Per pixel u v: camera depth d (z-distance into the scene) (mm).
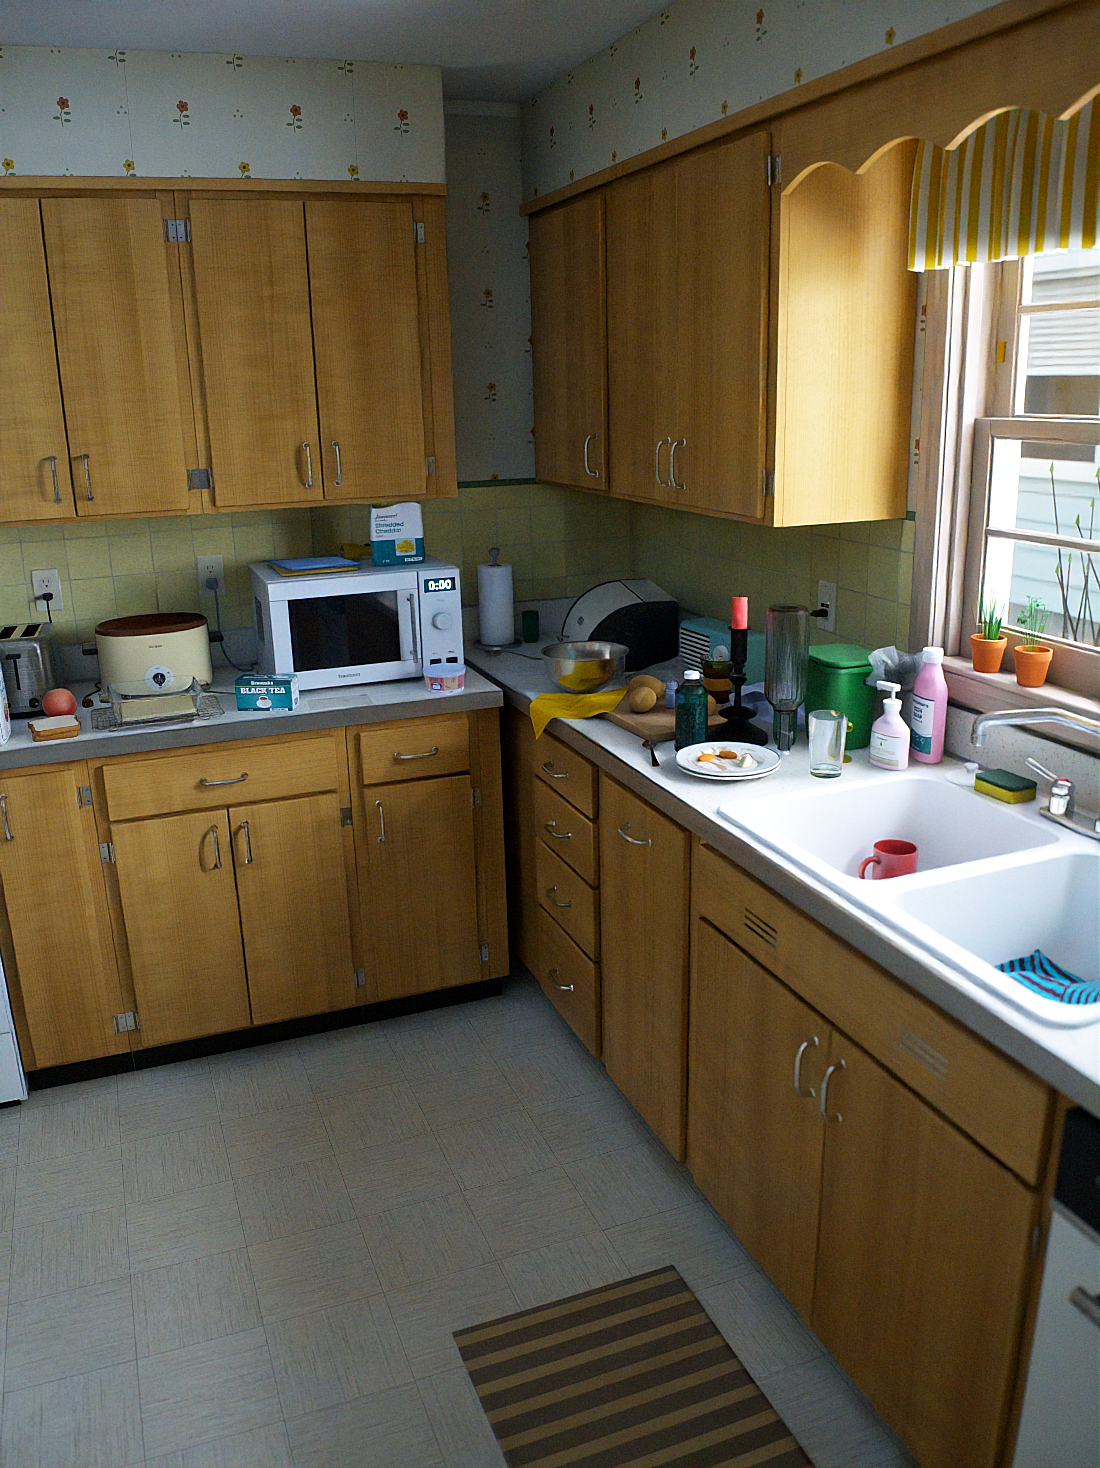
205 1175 2534
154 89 2552
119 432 2711
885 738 2240
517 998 3261
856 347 2246
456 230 3201
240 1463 1822
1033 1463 1404
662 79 2419
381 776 2877
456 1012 3195
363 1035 3089
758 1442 1834
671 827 2195
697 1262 2246
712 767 2248
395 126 2760
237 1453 1840
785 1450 1817
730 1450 1822
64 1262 2271
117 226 2594
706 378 2411
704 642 2886
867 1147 1699
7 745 2566
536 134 3088
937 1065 1518
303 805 2823
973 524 2298
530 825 3040
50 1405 1931
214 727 2680
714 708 2567
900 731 2222
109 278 2617
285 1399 1946
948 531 2310
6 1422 1895
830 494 2310
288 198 2729
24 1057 2749
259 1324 2113
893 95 1783
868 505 2350
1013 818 1994
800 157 2034
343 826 2884
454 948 3077
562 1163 2554
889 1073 1635
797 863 1819
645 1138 2633
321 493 2921
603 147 2723
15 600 3032
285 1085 2869
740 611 2368
